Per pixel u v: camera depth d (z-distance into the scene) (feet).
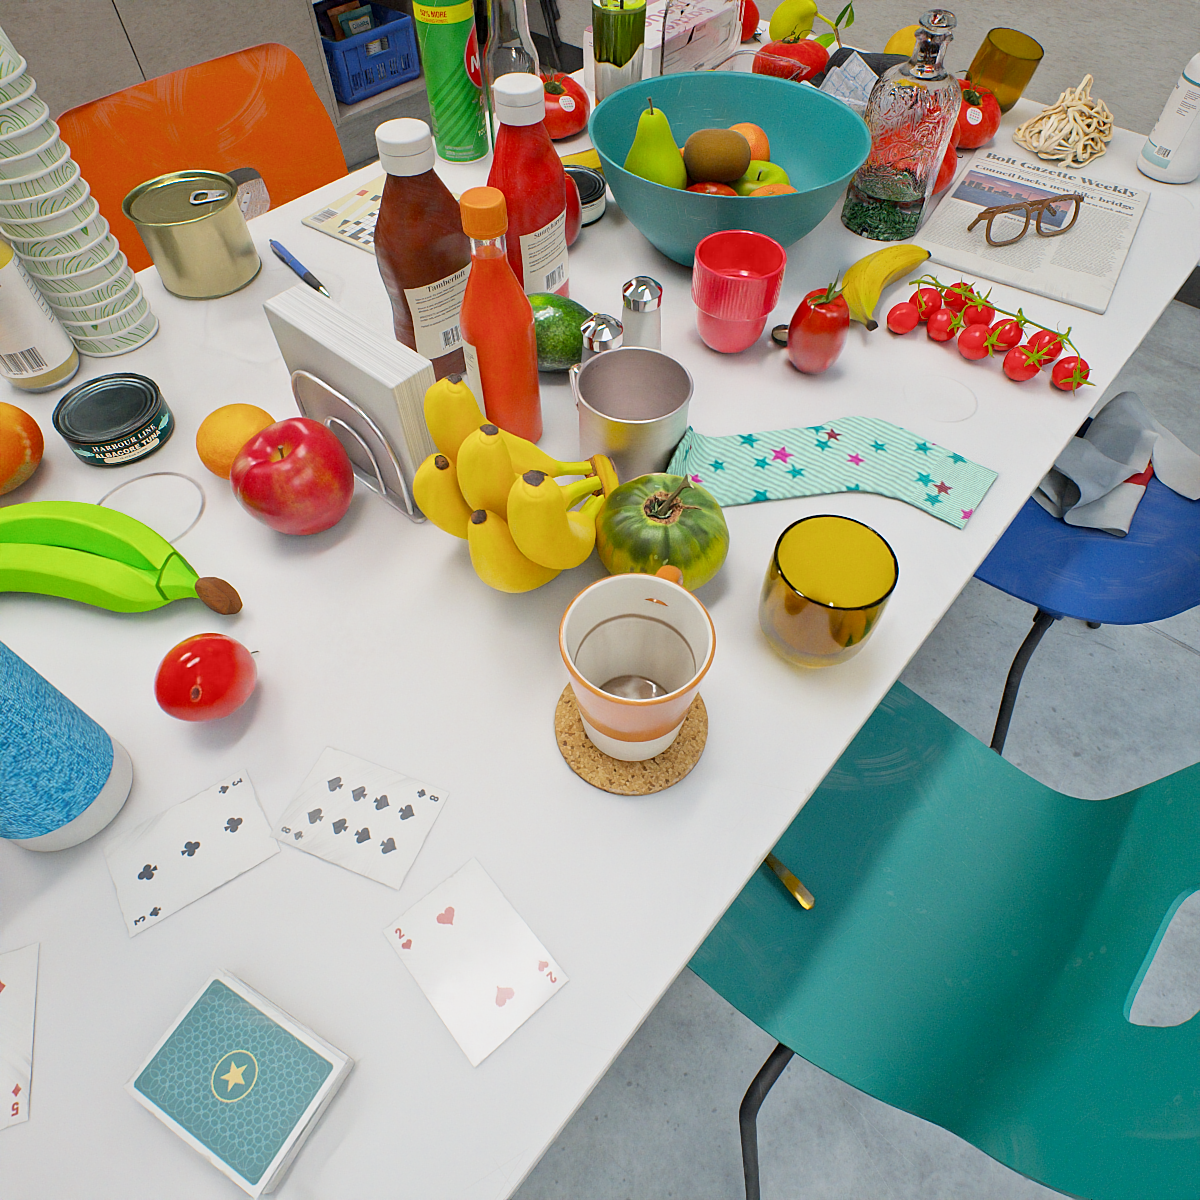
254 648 1.767
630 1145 3.186
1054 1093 1.629
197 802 1.550
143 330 2.411
